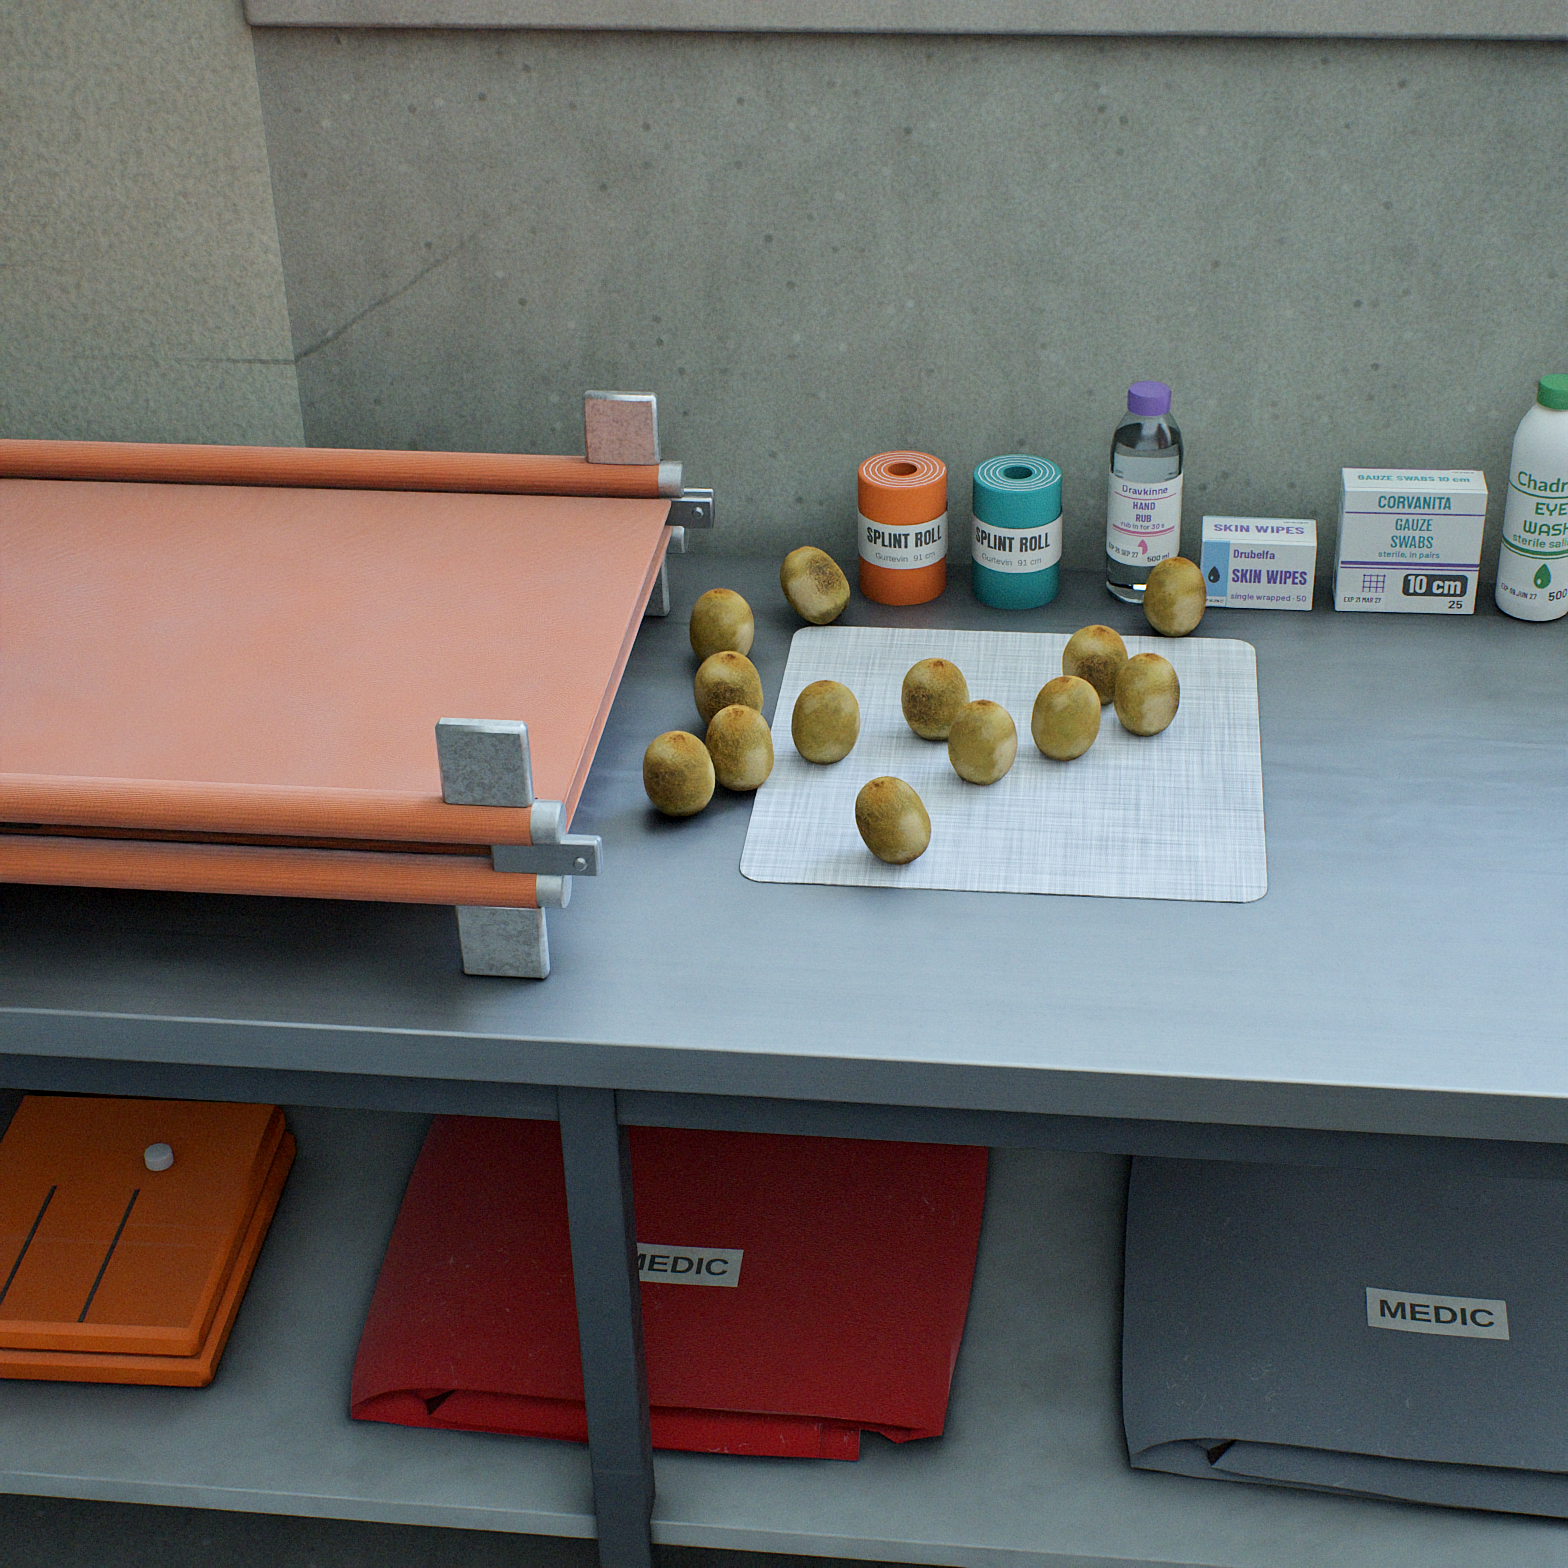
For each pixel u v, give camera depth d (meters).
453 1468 2.171
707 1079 1.844
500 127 2.280
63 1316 2.242
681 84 2.241
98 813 1.858
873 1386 2.188
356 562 2.178
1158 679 2.103
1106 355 2.319
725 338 2.354
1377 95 2.175
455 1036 1.852
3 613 2.124
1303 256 2.252
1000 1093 1.820
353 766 1.922
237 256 2.371
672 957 1.917
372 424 2.440
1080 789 2.081
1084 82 2.199
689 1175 2.405
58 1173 2.393
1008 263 2.287
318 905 1.983
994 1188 2.432
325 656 2.054
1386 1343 2.206
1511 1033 1.819
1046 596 2.324
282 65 2.275
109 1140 2.428
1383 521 2.254
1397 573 2.278
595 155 2.282
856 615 2.320
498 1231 2.337
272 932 1.956
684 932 1.942
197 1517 2.429
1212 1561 2.071
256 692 2.012
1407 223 2.227
